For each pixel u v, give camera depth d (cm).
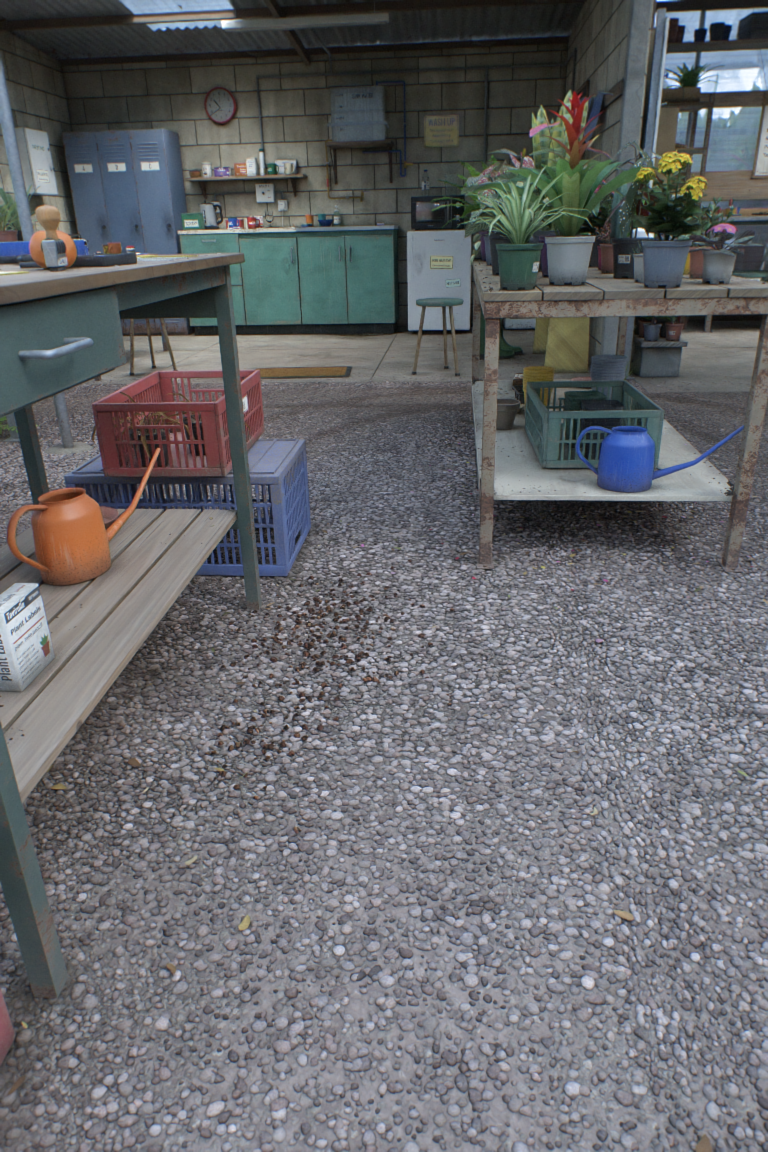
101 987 103.2
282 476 215.3
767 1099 87.9
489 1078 91.4
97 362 106.8
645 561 226.9
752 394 202.6
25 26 599.8
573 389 358.6
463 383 489.2
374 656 181.4
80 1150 85.0
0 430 385.0
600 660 177.6
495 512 269.0
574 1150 83.8
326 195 721.5
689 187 185.1
